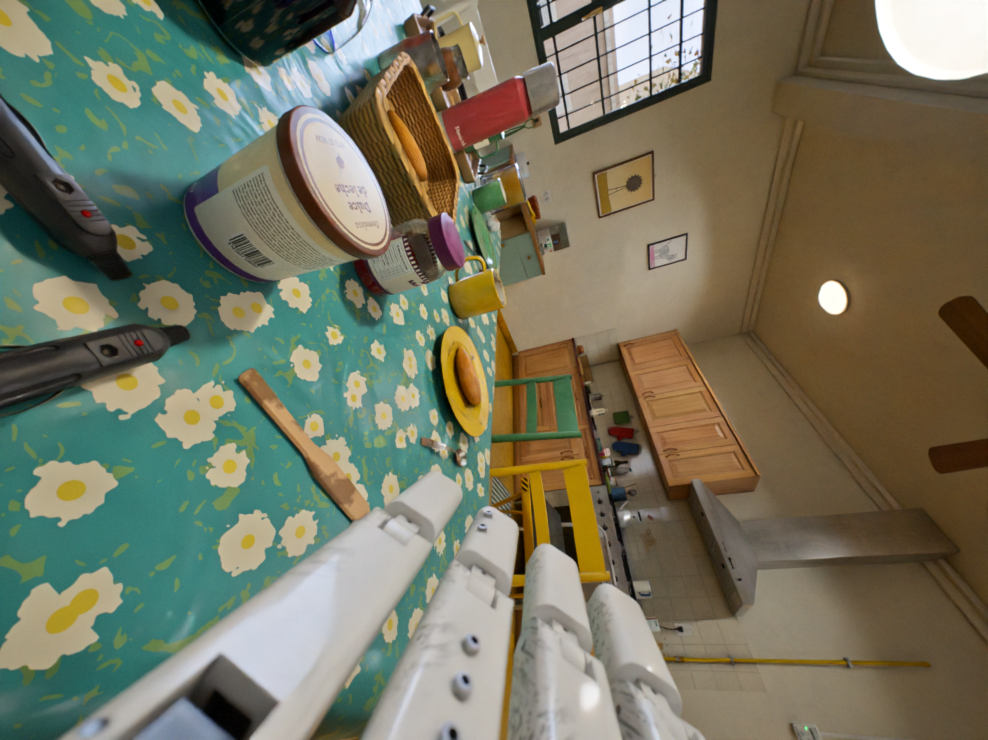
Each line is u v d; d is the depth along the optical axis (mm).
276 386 244
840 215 2556
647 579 2922
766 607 2563
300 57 362
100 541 146
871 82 2006
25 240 147
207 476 190
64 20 178
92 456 150
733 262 3639
